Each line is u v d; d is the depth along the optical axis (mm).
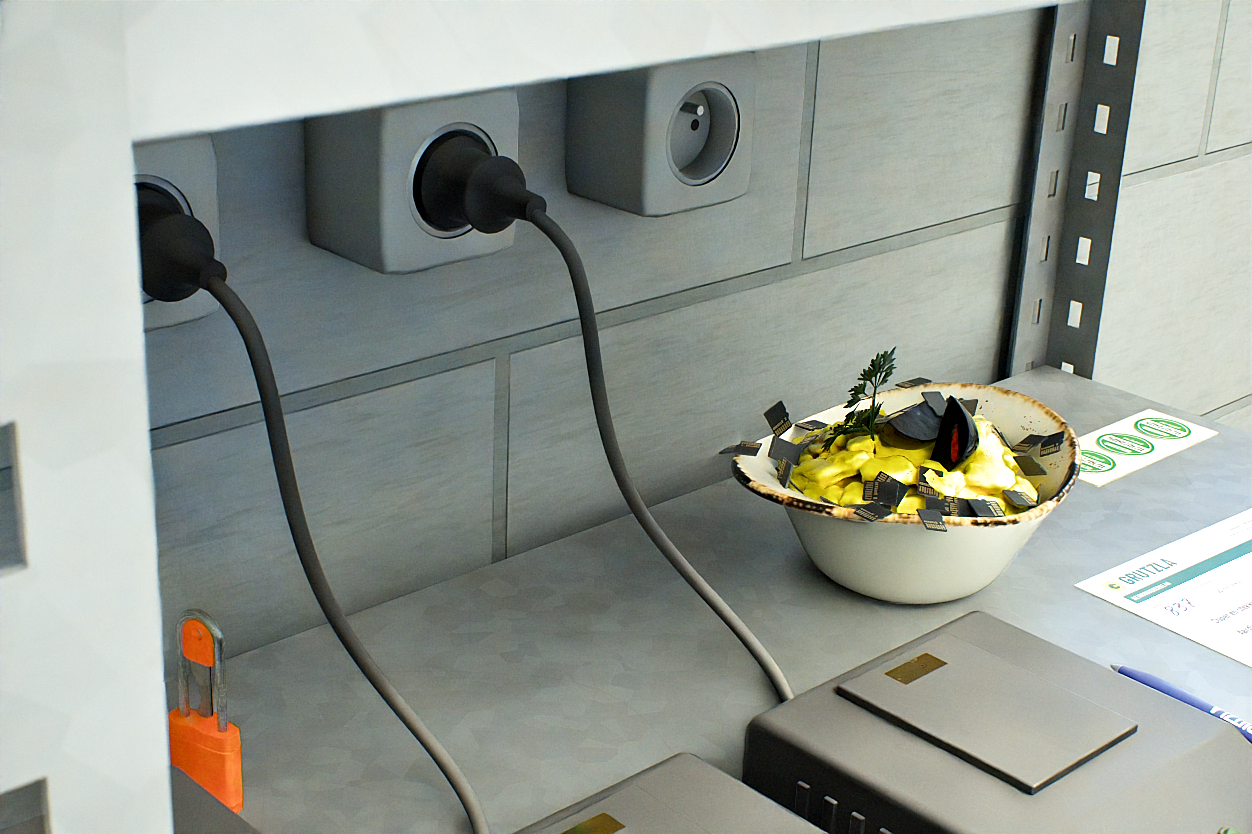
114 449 190
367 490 830
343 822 681
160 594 770
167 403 744
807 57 945
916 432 847
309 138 748
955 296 1098
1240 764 644
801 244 986
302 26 194
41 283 179
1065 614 855
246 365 765
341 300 788
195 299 677
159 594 770
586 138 838
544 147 841
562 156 850
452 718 750
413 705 758
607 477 937
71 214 179
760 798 602
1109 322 1229
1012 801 607
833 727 645
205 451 764
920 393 930
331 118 734
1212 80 1226
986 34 1042
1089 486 991
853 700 659
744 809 596
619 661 798
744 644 795
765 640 821
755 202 951
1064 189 1123
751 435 1006
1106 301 1218
